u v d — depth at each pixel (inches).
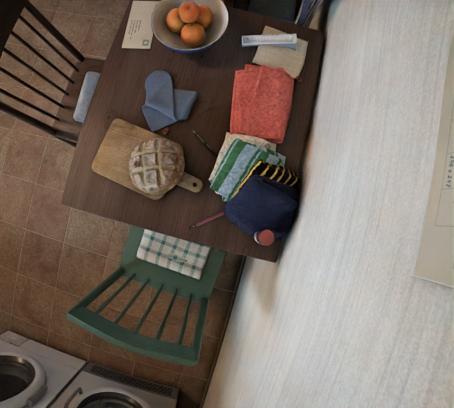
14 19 29.36
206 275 42.22
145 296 59.76
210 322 59.59
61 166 60.76
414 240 10.32
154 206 30.97
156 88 31.02
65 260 59.96
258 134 29.86
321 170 24.82
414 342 8.65
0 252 59.93
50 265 59.90
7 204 60.38
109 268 59.95
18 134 61.03
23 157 60.82
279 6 59.12
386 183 13.57
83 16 62.25
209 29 30.91
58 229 60.22
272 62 31.62
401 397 8.38
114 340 25.42
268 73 30.26
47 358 53.91
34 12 31.18
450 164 8.80
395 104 13.95
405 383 8.42
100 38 61.99
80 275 59.85
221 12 29.45
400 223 11.59
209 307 59.72
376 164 15.05
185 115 30.74
